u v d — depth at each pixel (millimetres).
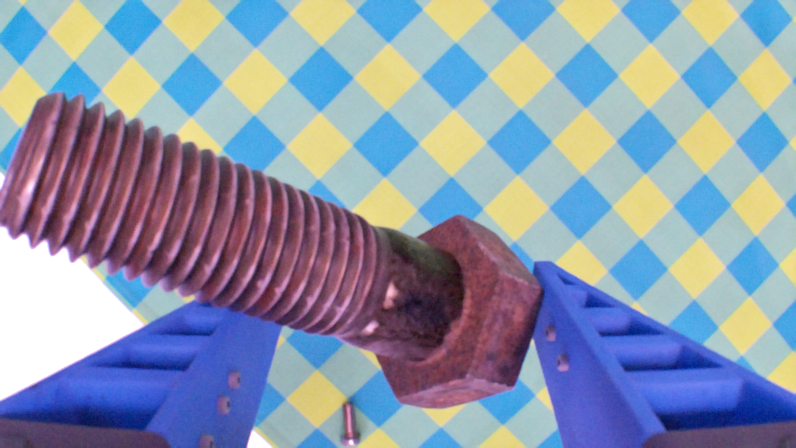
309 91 332
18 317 352
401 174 336
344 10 327
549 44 326
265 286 92
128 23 329
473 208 338
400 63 329
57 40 331
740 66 325
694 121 329
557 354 108
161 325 97
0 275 349
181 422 72
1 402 71
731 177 332
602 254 339
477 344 109
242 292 94
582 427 91
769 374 346
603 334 102
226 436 90
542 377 348
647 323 97
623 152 332
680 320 343
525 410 351
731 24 322
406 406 352
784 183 332
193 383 78
